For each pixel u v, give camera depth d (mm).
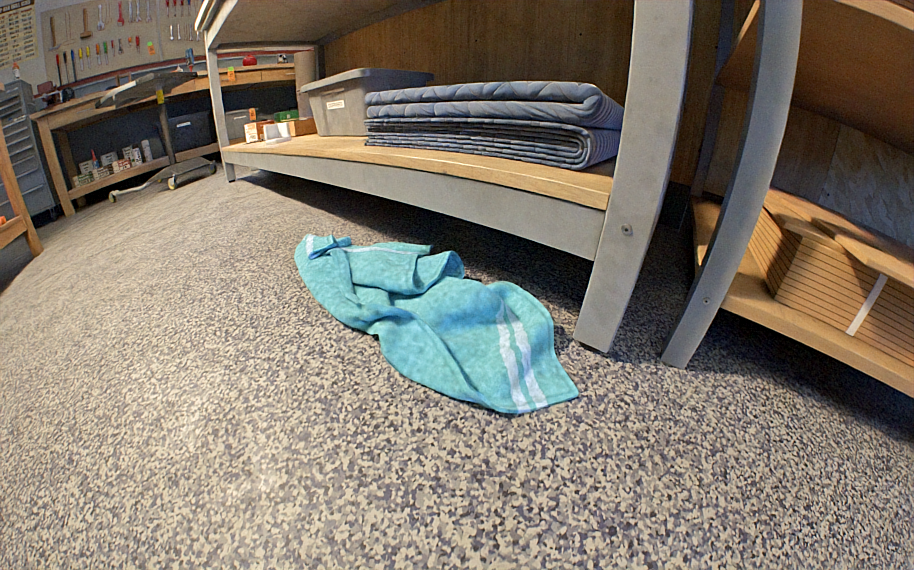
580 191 289
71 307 387
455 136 455
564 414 284
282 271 529
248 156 962
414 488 221
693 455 224
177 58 1882
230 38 965
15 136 777
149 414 239
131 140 1871
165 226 809
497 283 442
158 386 275
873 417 178
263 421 263
